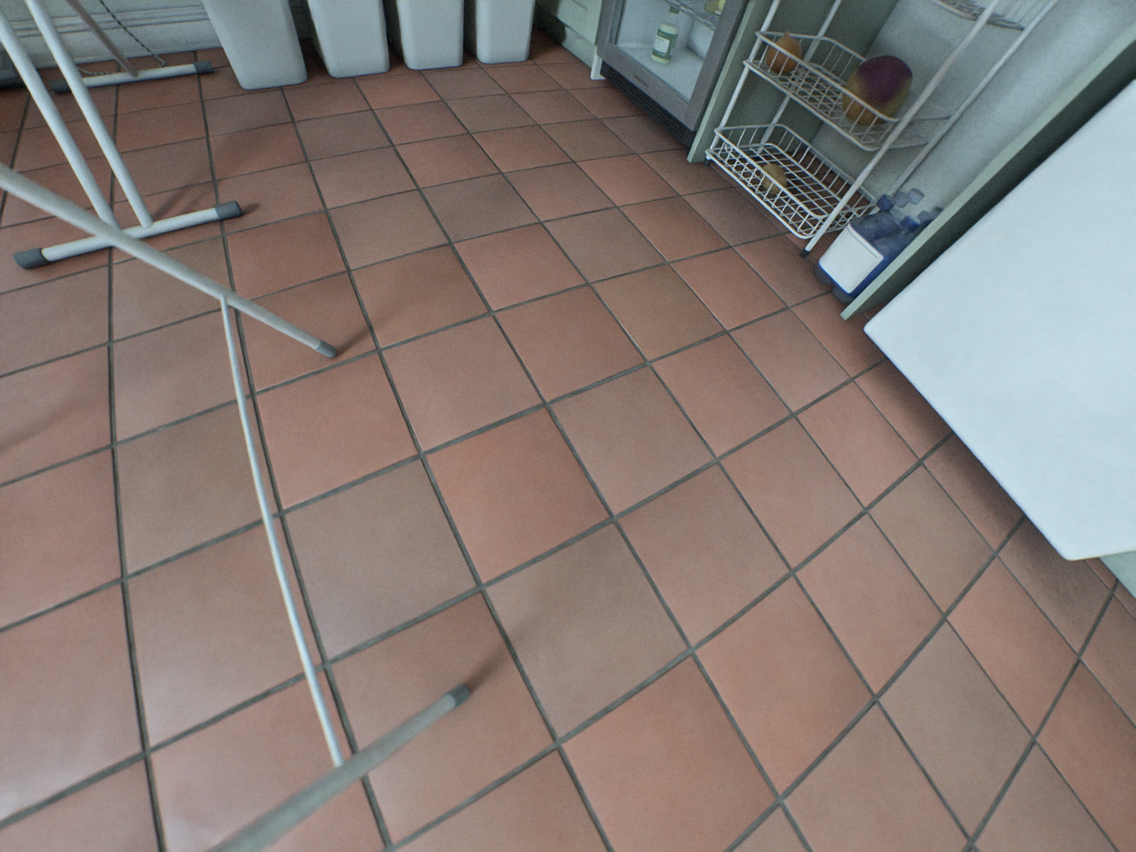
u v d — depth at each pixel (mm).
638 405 669
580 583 527
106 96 893
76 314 595
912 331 705
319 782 248
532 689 462
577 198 915
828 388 755
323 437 566
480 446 596
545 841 391
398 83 1084
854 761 463
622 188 963
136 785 357
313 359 622
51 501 464
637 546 561
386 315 682
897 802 445
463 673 458
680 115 1027
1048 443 576
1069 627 591
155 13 962
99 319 597
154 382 563
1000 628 573
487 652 472
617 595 526
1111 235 446
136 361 574
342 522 517
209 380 578
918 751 476
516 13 1126
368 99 1020
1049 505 599
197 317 629
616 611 516
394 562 505
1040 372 558
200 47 1058
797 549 591
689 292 817
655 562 553
